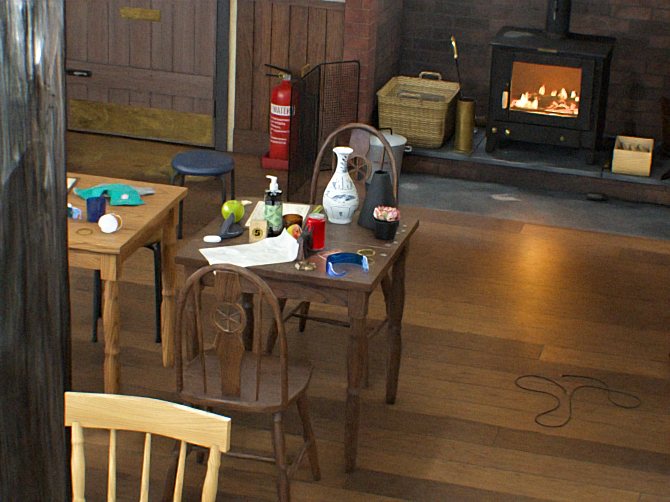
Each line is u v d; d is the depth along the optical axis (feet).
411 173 29.416
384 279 21.601
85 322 22.537
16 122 5.980
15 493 6.444
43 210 6.315
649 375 21.676
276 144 29.240
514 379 21.385
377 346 22.200
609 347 22.495
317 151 28.971
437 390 20.974
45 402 6.606
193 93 30.004
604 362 22.014
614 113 30.515
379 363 21.682
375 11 28.911
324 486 18.473
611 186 28.557
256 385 16.986
